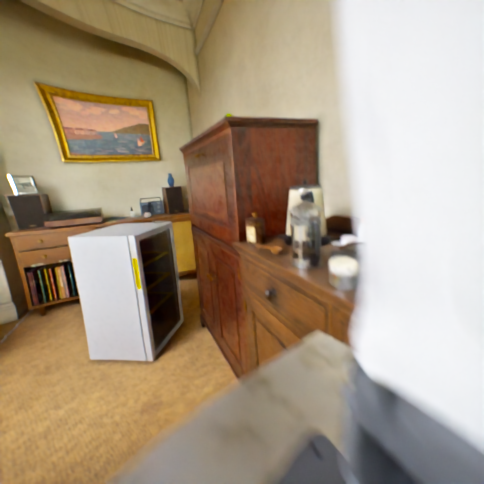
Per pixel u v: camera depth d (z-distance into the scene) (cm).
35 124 266.5
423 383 11.3
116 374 166.3
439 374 10.6
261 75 163.8
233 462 23.8
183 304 251.2
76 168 282.3
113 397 150.1
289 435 25.4
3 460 138.3
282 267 76.6
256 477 22.9
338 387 30.2
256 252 93.6
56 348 201.6
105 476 118.8
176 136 319.6
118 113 289.4
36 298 249.1
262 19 155.4
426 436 12.8
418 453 13.1
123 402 146.0
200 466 23.9
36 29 263.7
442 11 6.7
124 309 167.7
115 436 130.4
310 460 22.7
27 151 266.7
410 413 13.1
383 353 12.0
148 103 298.9
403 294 10.0
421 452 13.0
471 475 12.2
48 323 239.2
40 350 202.9
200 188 160.6
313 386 30.5
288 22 135.3
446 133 7.1
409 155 7.8
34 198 249.8
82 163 283.8
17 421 152.6
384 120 7.9
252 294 104.6
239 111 198.6
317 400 28.7
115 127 290.0
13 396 168.3
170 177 305.3
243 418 27.2
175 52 258.4
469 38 6.5
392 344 11.4
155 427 130.3
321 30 116.7
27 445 139.8
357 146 9.0
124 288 164.4
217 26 212.6
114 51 283.3
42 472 128.0
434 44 6.8
